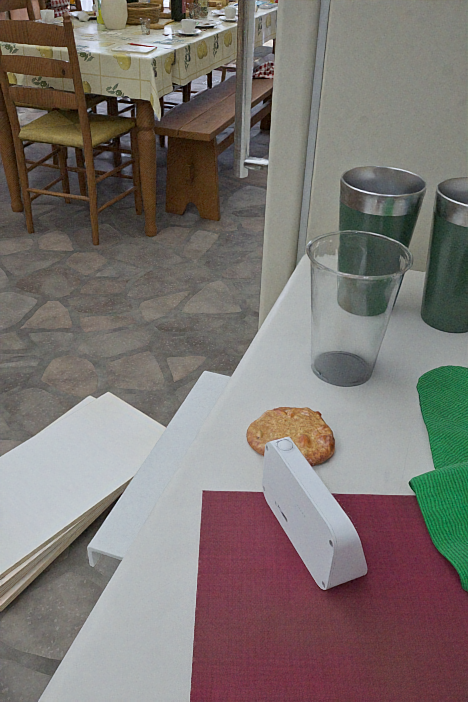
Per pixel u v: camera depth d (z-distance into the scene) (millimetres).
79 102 2446
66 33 2283
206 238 2891
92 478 1545
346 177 685
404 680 379
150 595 425
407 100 757
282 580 433
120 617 412
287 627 404
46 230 2913
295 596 423
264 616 410
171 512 484
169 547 458
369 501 493
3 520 1432
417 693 372
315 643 396
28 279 2529
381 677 380
